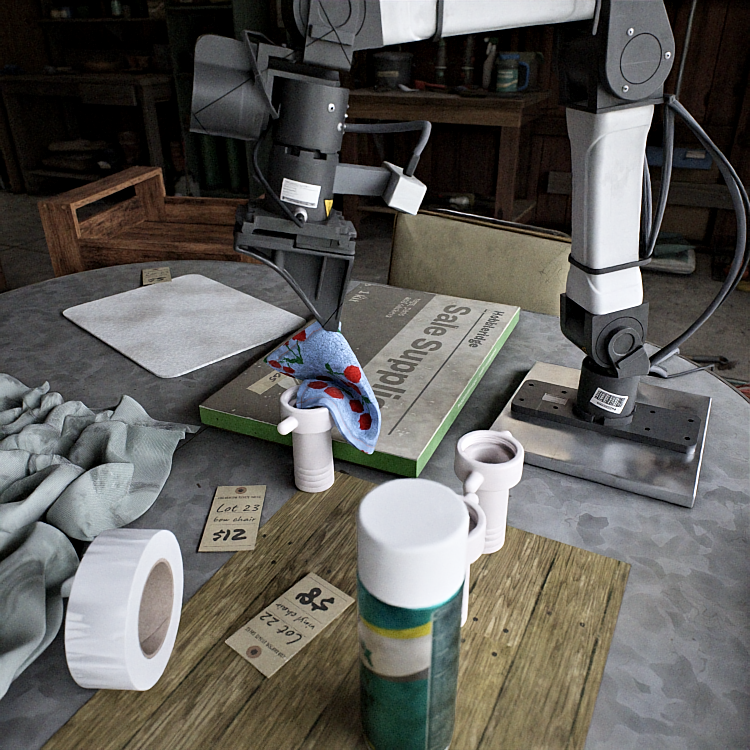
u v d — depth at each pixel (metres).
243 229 0.527
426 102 3.472
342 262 0.581
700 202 3.622
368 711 0.414
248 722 0.454
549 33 3.697
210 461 0.725
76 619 0.424
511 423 0.757
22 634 0.498
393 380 0.820
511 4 0.515
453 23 0.511
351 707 0.463
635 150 0.596
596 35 0.549
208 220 2.006
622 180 0.608
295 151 0.532
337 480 0.691
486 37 3.850
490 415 0.802
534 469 0.706
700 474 0.695
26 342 0.999
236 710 0.462
